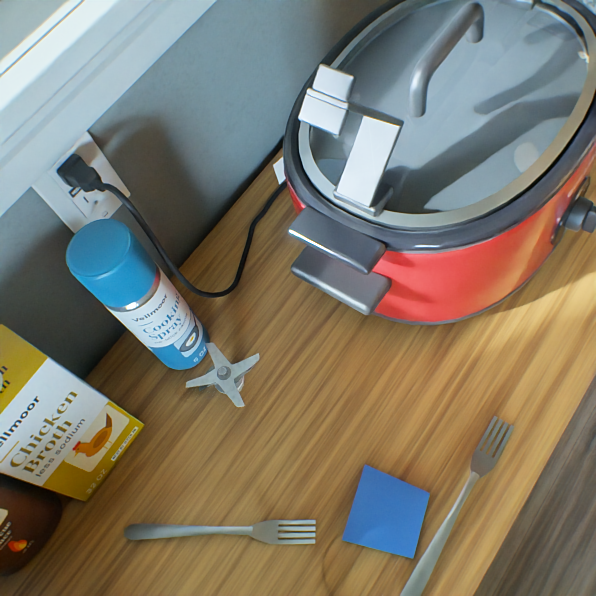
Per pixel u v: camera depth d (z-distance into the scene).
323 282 0.529
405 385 0.595
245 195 0.748
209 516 0.571
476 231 0.465
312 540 0.539
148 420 0.630
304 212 0.506
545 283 0.617
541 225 0.501
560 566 1.288
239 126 0.707
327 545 0.539
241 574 0.541
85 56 0.460
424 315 0.571
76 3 0.472
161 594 0.546
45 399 0.484
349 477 0.563
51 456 0.522
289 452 0.585
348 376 0.610
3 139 0.437
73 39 0.451
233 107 0.682
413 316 0.576
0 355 0.475
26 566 0.582
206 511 0.574
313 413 0.599
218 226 0.733
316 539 0.543
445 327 0.615
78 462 0.558
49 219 0.547
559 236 0.570
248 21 0.638
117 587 0.556
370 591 0.515
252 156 0.756
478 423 0.564
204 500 0.579
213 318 0.673
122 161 0.586
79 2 0.472
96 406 0.545
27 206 0.522
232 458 0.593
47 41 0.455
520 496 0.529
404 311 0.571
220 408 0.621
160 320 0.555
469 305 0.561
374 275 0.522
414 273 0.504
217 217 0.755
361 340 0.626
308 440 0.587
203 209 0.725
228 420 0.613
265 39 0.673
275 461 0.584
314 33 0.742
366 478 0.554
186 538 0.565
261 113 0.730
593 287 0.605
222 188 0.736
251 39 0.654
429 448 0.562
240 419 0.611
